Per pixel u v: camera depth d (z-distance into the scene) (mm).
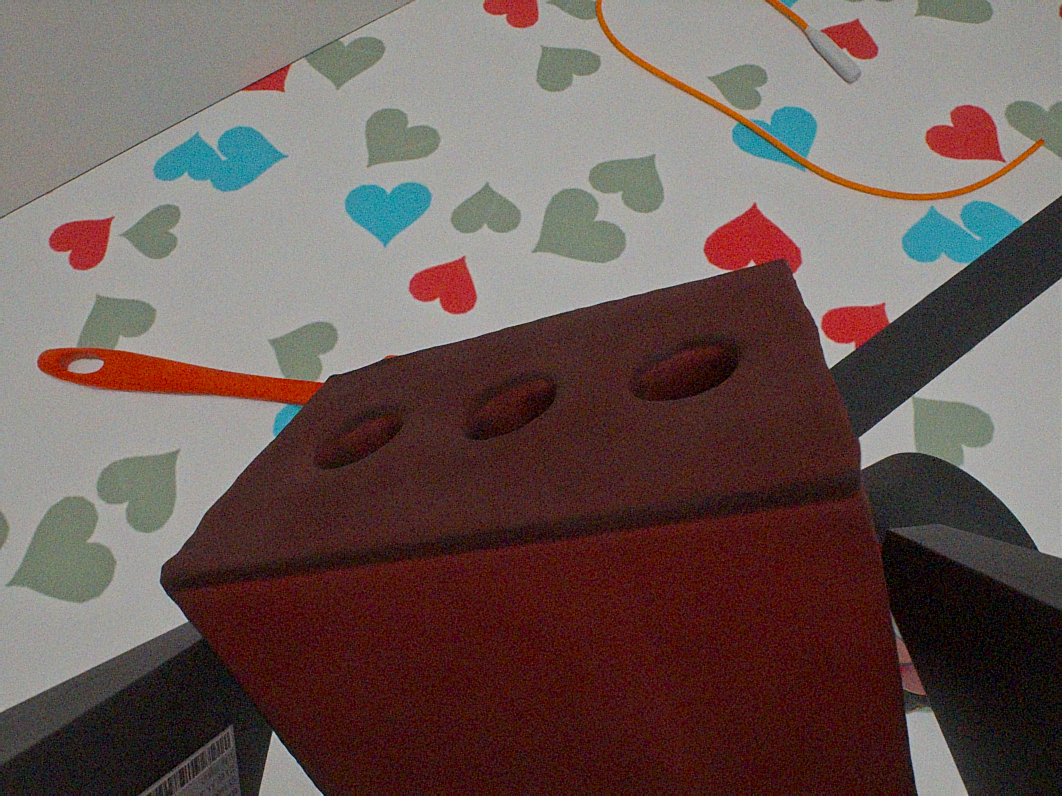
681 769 79
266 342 379
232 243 404
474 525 69
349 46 461
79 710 66
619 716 77
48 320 389
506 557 68
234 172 424
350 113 439
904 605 90
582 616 70
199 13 398
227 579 79
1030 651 63
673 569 65
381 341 376
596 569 67
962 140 415
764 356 78
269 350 377
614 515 63
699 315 92
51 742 61
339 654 81
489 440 83
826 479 57
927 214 395
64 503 348
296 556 76
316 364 373
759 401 70
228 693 89
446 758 88
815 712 70
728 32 454
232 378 363
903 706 68
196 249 404
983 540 82
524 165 418
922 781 289
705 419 71
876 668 66
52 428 364
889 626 63
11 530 344
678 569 65
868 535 59
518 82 444
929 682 86
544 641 73
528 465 75
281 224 408
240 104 445
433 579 72
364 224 406
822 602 63
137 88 409
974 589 72
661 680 72
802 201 401
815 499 58
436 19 468
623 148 420
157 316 388
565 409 83
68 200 421
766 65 442
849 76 429
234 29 417
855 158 412
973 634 73
